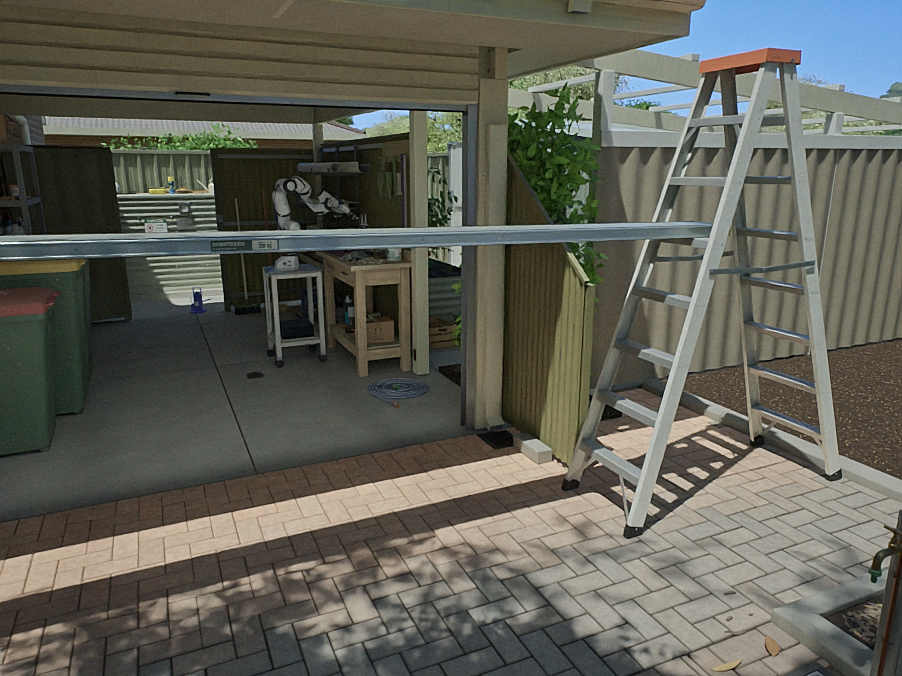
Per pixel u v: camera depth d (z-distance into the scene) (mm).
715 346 5033
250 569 2655
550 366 3551
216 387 4849
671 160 4461
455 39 3317
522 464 3585
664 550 2790
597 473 3477
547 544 2826
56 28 2725
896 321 5896
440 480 3400
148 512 3097
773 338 5270
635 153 4306
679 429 4059
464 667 2134
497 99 3599
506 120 3649
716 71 3011
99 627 2329
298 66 3144
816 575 2617
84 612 2408
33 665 2157
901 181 5493
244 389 4803
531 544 2826
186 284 8237
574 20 2882
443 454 3709
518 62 4048
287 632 2296
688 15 3123
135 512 3098
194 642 2251
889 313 5851
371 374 5144
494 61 3552
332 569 2652
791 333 3287
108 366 5367
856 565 2684
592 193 4318
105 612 2407
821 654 2186
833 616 2295
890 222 5573
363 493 3268
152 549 2798
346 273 5134
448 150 9690
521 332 3807
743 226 3339
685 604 2440
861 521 3013
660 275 4656
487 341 3865
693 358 4973
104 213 6615
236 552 2772
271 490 3300
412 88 3396
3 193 6317
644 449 3774
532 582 2567
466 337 3974
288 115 7123
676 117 6925
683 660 2172
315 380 5002
